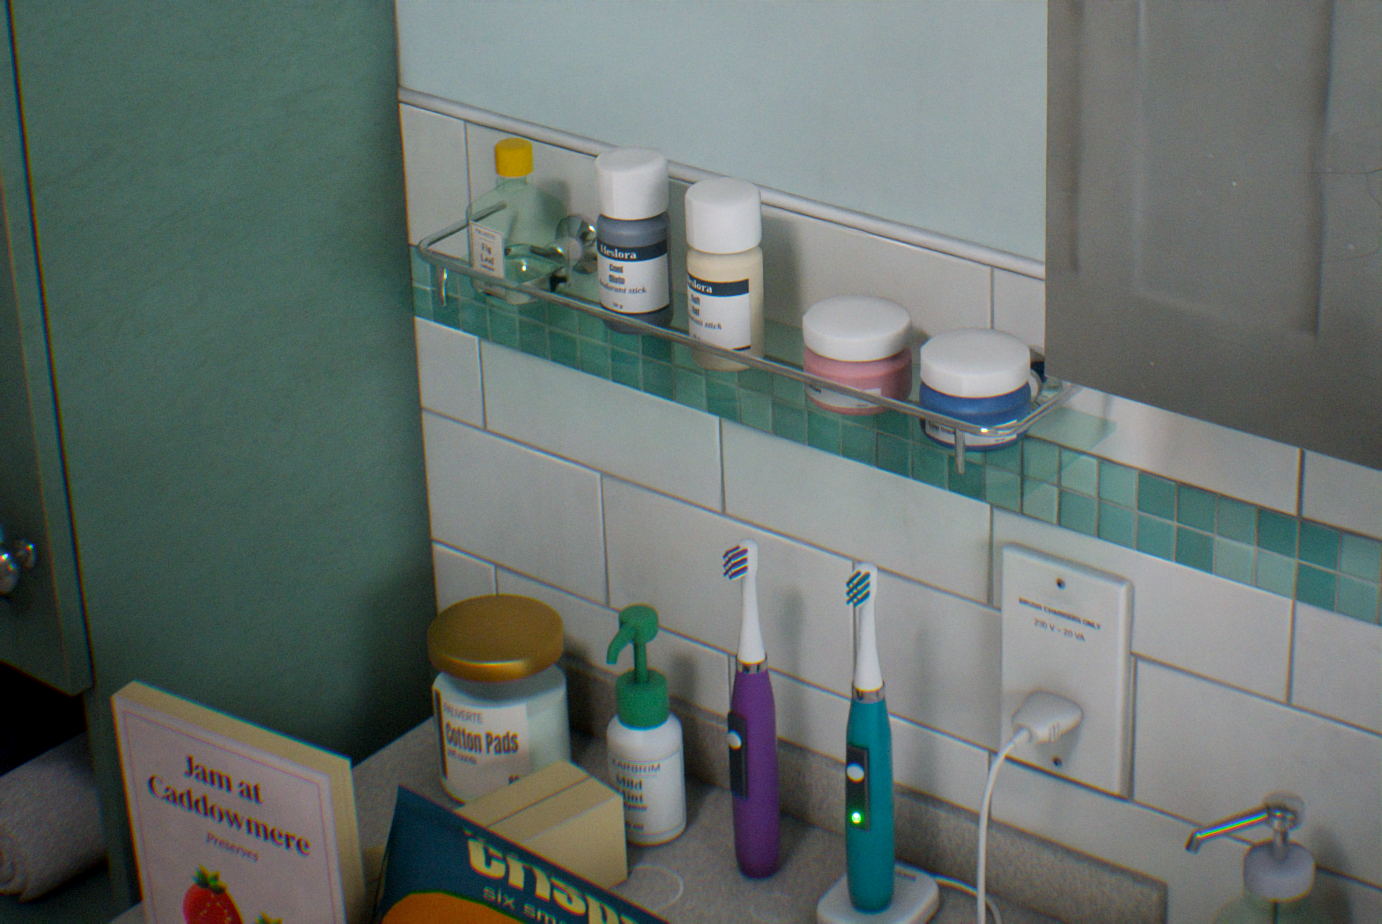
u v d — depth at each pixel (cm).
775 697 196.4
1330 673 169.4
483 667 193.5
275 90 191.6
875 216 180.5
